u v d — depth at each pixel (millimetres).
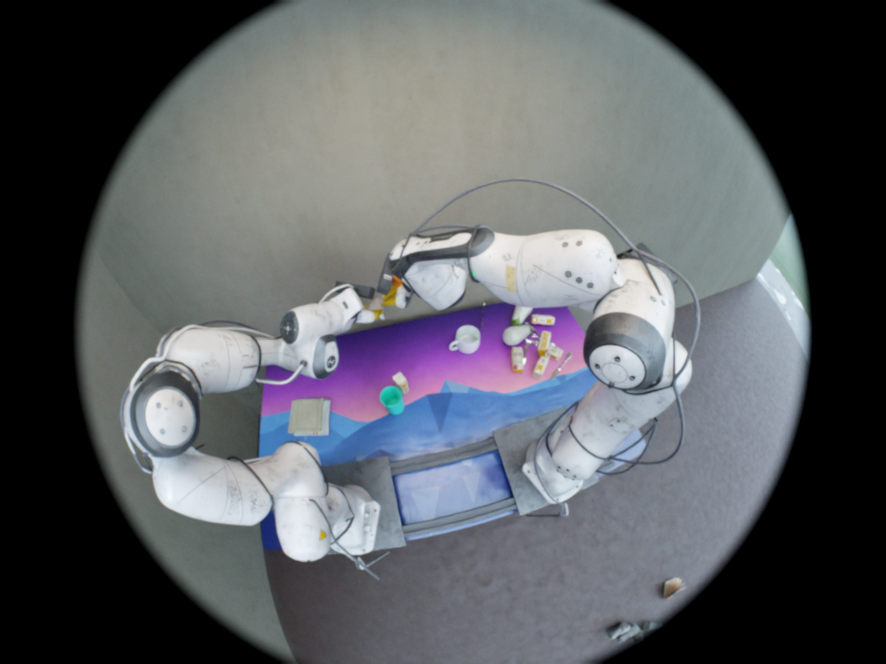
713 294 2342
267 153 566
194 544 619
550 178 868
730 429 1368
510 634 823
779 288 2567
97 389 408
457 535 1226
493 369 1052
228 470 299
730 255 1726
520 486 736
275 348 568
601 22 371
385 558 1141
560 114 670
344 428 910
